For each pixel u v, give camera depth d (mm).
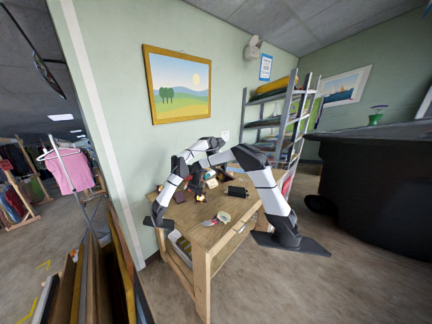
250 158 407
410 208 793
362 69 1754
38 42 894
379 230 918
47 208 2857
